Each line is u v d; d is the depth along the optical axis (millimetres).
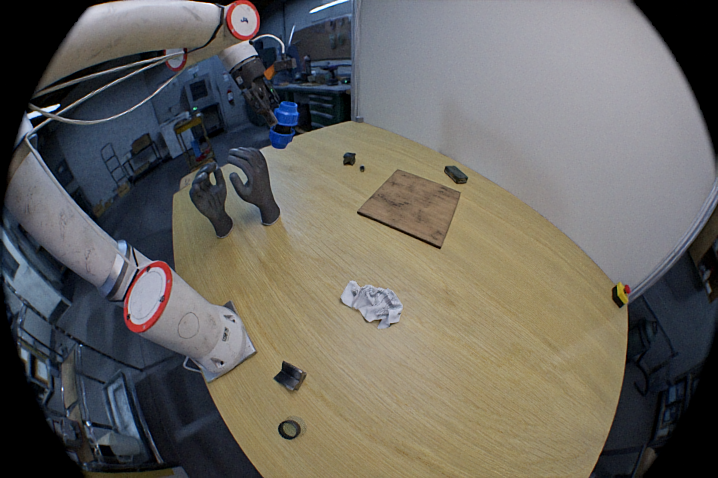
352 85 1009
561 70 288
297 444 235
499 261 501
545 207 624
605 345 282
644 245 256
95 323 727
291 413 274
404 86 825
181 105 2607
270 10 1941
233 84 3191
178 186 2124
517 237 563
